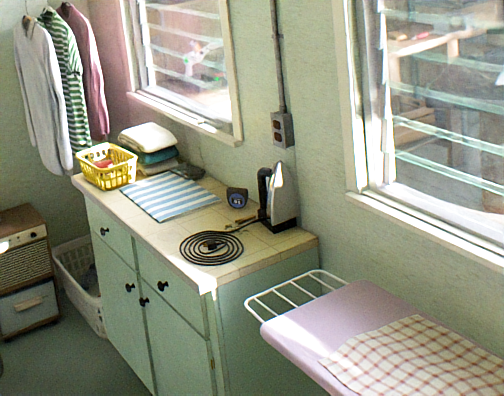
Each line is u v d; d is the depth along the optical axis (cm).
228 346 209.4
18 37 329.2
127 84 330.7
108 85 353.2
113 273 277.5
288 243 215.2
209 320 210.2
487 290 162.9
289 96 217.0
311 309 183.6
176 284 222.5
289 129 217.5
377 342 167.4
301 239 216.3
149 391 285.1
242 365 212.4
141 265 247.3
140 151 279.2
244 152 247.9
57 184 361.8
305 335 174.0
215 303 205.4
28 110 335.7
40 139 329.3
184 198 254.0
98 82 304.3
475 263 164.4
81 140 310.3
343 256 209.2
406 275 186.4
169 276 226.3
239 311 209.3
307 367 163.6
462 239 166.4
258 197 245.8
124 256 261.5
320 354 166.6
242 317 210.0
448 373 154.3
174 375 241.0
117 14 323.8
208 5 420.8
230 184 261.9
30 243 326.3
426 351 162.0
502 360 155.6
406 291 187.7
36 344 326.7
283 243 215.7
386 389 152.6
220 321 207.0
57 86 294.5
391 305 180.1
